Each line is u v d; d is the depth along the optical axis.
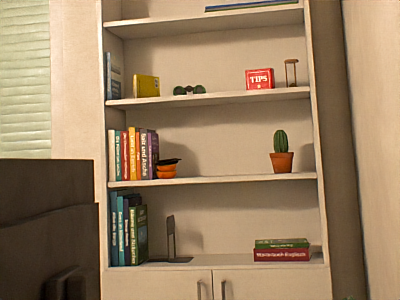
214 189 2.331
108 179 2.177
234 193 2.314
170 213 2.352
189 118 2.389
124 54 2.479
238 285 1.991
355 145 2.149
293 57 2.340
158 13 2.474
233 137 2.344
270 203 2.282
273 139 2.173
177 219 2.343
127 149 2.173
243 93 2.107
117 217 2.149
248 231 2.284
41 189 0.747
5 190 0.638
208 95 2.131
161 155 2.391
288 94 2.143
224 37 2.405
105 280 2.081
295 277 1.959
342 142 2.291
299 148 2.288
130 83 2.457
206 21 2.239
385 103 1.249
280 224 2.264
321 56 2.351
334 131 2.302
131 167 2.161
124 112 2.428
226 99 2.208
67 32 2.577
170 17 2.198
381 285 1.633
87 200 0.955
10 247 0.579
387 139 1.262
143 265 2.118
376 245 1.679
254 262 2.062
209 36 2.418
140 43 2.472
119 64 2.340
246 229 2.286
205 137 2.365
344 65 2.329
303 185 2.267
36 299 0.640
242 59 2.379
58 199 0.811
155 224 2.358
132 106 2.291
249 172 2.313
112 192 2.162
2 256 0.560
